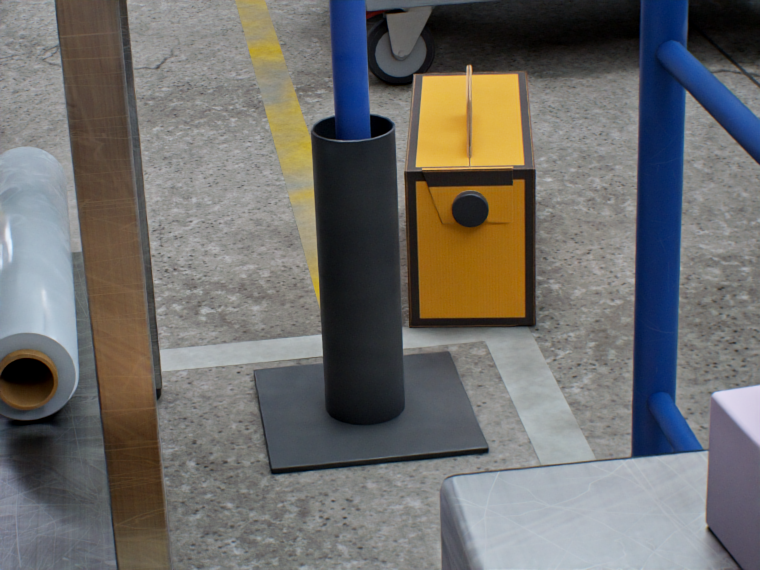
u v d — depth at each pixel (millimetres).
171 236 2600
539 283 2379
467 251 2228
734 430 386
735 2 3508
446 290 2252
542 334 2242
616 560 399
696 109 2961
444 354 2190
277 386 2140
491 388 2120
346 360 2014
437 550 1813
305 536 1851
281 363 2211
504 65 3233
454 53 3315
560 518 416
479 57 3284
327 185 1939
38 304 1700
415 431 2021
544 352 2197
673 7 1039
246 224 2624
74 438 1650
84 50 1154
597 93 3063
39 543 1490
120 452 1270
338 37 1894
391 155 1937
